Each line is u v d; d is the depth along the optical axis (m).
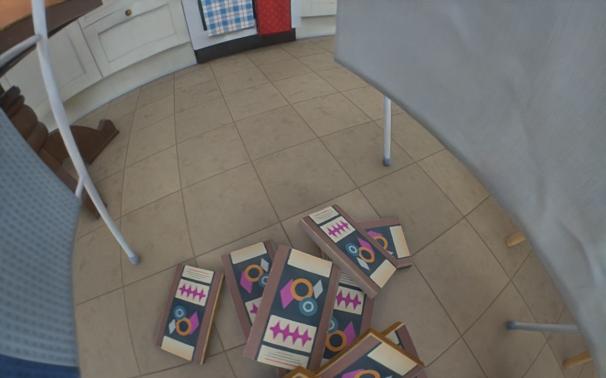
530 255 0.412
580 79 0.051
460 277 0.401
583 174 0.066
